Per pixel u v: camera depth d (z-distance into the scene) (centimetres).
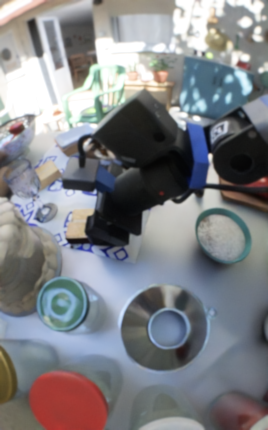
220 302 29.0
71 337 28.2
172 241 33.7
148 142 14.6
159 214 36.1
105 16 65.1
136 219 26.2
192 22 60.2
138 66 136.0
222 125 12.9
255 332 26.5
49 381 14.0
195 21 57.1
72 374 14.4
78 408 13.0
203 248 27.9
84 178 19.8
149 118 12.2
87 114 118.9
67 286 21.1
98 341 27.9
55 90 198.0
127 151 15.4
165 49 116.8
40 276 29.9
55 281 21.4
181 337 27.4
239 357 25.1
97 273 32.2
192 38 86.6
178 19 60.6
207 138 16.8
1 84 154.8
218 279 30.6
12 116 228.3
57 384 14.0
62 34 219.6
